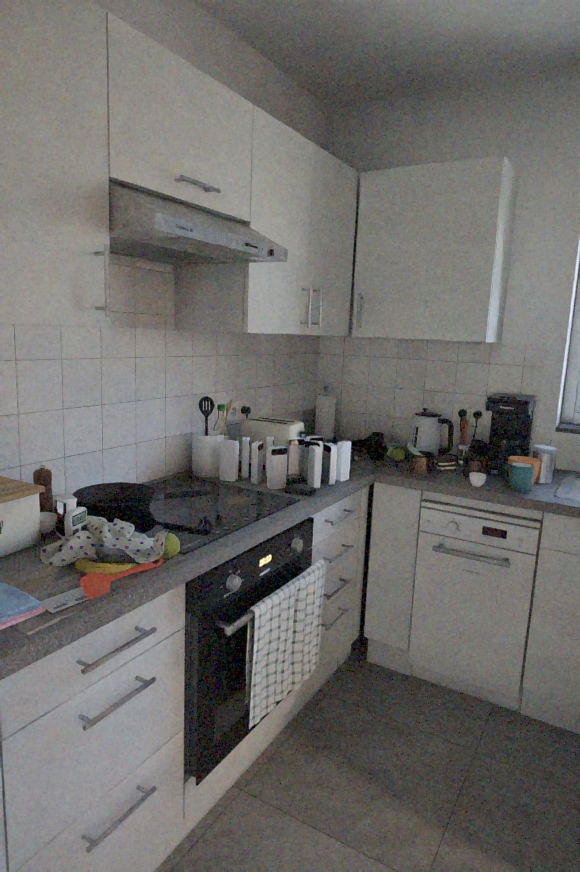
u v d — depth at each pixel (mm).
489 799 1868
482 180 2286
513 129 2502
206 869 1586
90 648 1187
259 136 1881
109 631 1228
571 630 2104
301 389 3008
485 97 2541
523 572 2147
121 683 1280
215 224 1600
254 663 1574
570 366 2629
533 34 2130
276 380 2782
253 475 2113
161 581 1293
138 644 1312
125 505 1645
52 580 1260
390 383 2936
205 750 1531
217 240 1530
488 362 2679
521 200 2523
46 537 1513
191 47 2024
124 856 1363
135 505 1667
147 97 1456
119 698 1280
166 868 1584
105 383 1871
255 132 1860
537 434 2618
